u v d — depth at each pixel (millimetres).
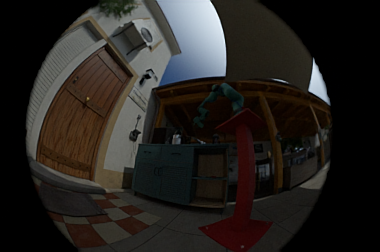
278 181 866
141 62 1762
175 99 2305
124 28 833
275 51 593
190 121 3903
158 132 1667
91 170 867
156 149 1269
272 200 641
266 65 985
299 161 1842
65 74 355
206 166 1344
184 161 1083
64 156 504
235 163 3622
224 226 453
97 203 485
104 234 185
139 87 1815
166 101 2382
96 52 708
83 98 768
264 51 755
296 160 1986
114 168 1217
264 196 929
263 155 3610
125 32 936
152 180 1114
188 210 889
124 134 1483
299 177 555
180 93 2437
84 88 753
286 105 1790
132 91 1620
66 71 350
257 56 932
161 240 316
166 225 518
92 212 314
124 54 1238
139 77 1778
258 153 3775
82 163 754
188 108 3201
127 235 276
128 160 1528
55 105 359
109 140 1181
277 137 1101
